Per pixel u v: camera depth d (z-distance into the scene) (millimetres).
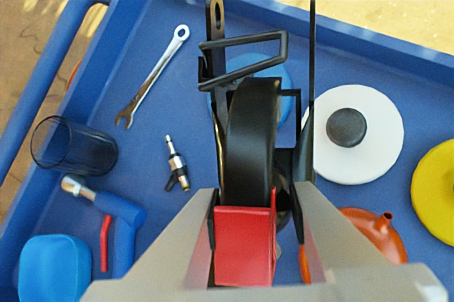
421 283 85
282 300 73
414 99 439
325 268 101
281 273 459
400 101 444
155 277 97
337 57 480
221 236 153
